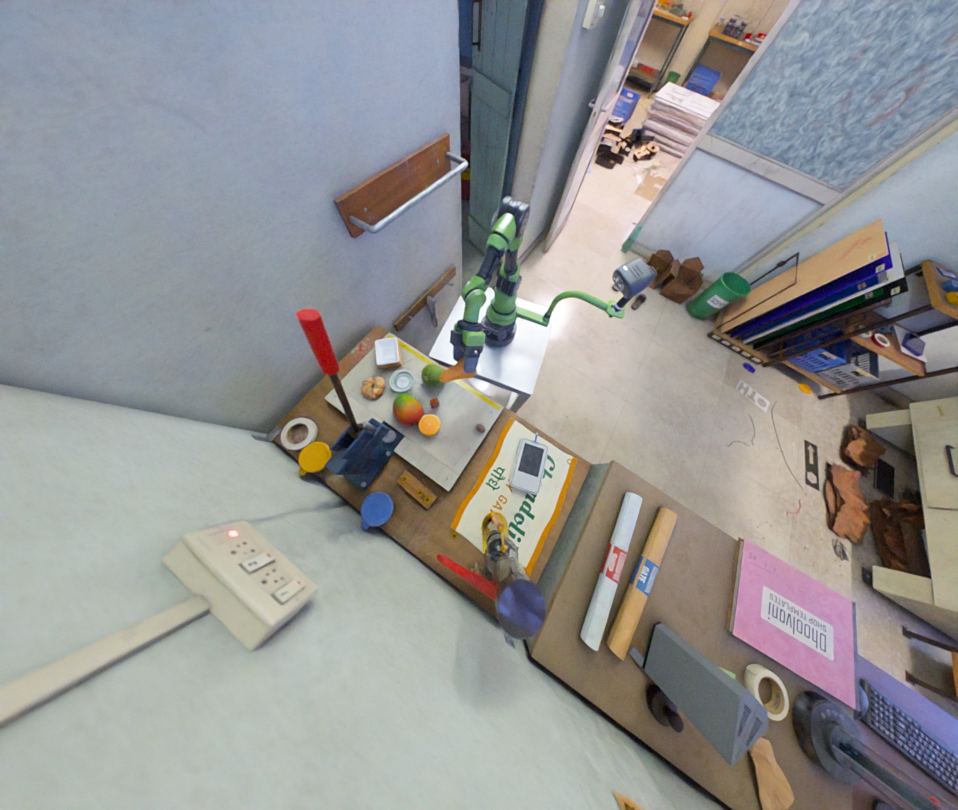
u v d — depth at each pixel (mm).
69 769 132
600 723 507
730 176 1666
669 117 3027
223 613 248
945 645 1251
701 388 1882
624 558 598
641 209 2711
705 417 1790
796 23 1138
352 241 664
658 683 501
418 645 393
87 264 323
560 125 1327
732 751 362
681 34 3595
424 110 619
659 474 1600
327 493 686
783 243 1743
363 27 427
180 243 389
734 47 3174
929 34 997
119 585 218
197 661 208
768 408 1873
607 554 618
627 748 484
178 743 164
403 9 459
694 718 421
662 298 2207
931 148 1116
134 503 295
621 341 1977
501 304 777
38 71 233
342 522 596
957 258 1307
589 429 1672
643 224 2201
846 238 1455
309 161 477
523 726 374
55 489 250
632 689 540
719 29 3230
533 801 280
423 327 1317
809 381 2016
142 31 266
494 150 1434
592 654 558
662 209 2034
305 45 381
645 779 432
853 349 1853
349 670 287
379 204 653
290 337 665
